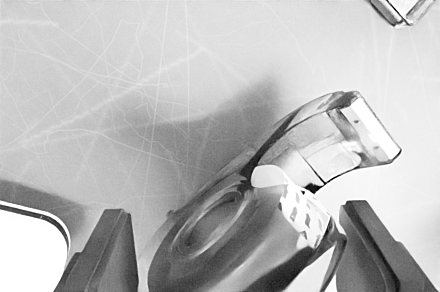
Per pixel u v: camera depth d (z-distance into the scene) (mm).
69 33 156
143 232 171
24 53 154
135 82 163
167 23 162
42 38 155
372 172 186
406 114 186
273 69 172
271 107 174
